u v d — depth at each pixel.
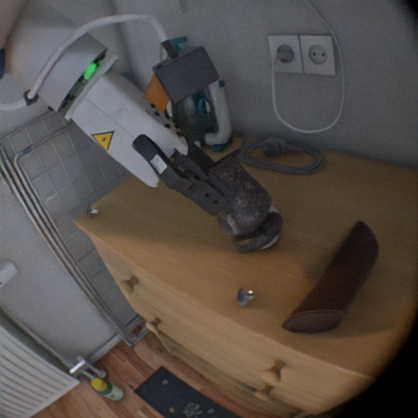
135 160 0.219
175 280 0.339
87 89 0.204
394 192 0.325
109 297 0.953
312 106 0.492
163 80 0.210
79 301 0.855
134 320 1.062
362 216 0.319
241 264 0.331
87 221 0.506
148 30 0.697
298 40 0.427
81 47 0.199
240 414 0.611
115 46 0.772
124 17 0.193
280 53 0.449
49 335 0.778
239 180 0.264
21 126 0.609
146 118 0.208
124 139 0.211
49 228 0.737
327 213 0.353
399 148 0.372
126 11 0.708
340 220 0.331
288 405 0.442
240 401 0.660
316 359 0.185
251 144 0.586
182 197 0.497
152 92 0.234
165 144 0.216
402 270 0.214
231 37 0.542
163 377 0.828
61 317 0.808
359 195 0.356
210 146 0.642
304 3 0.381
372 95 0.376
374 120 0.396
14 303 0.675
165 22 0.642
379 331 0.172
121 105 0.203
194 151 0.311
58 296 0.790
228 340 0.337
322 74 0.429
